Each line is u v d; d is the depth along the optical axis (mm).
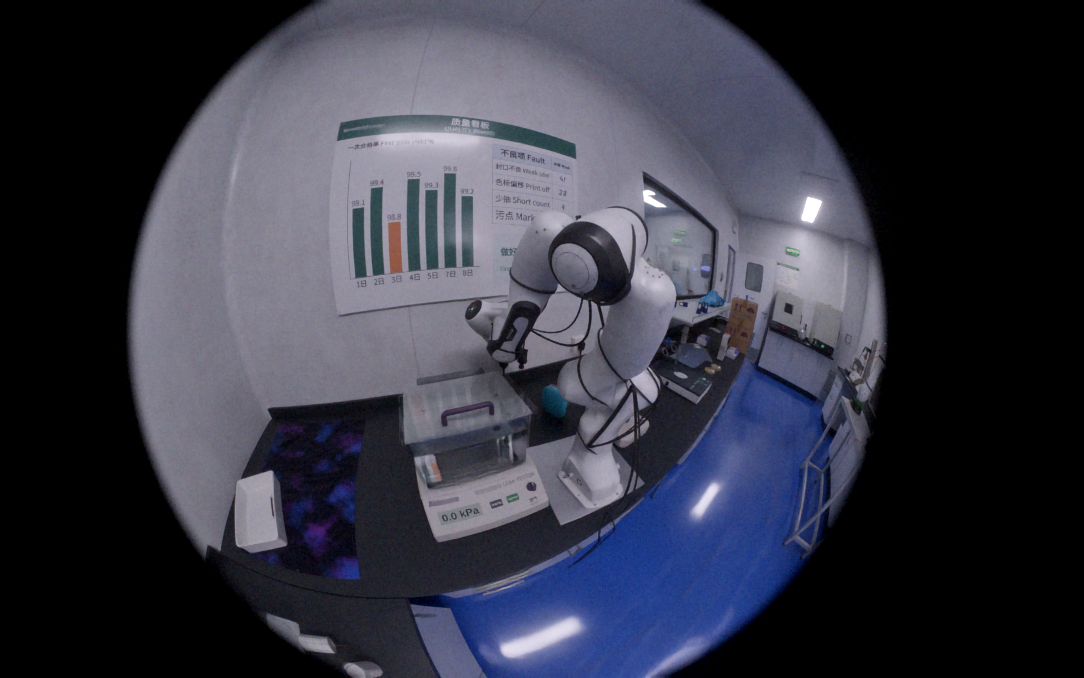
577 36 397
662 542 675
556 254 259
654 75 532
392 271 728
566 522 415
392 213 659
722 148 947
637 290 262
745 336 1200
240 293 436
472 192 749
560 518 429
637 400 377
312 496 367
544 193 863
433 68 453
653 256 5315
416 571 267
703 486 938
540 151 785
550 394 836
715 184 1659
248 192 320
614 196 1031
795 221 1051
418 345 867
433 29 301
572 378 452
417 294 794
